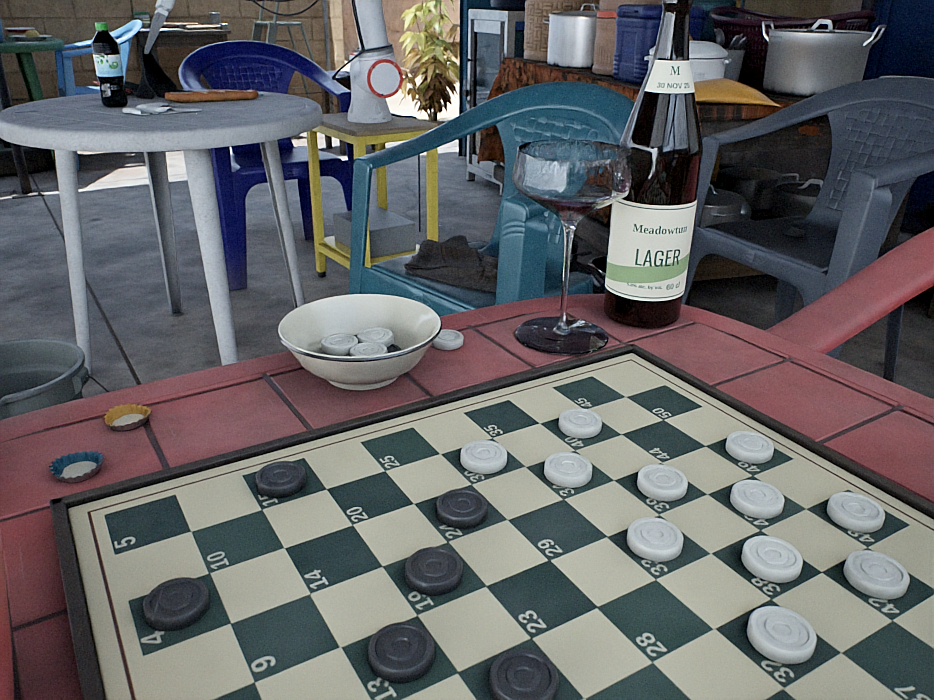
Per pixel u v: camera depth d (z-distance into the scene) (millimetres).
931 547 427
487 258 1777
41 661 362
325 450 508
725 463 500
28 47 4105
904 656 356
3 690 304
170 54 5317
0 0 4706
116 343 2372
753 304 2731
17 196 3952
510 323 737
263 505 453
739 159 4281
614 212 709
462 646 358
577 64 3145
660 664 350
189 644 357
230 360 2036
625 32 2655
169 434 546
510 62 3590
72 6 4917
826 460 506
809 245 1964
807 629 361
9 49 4035
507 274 1445
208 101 2131
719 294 2817
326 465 492
